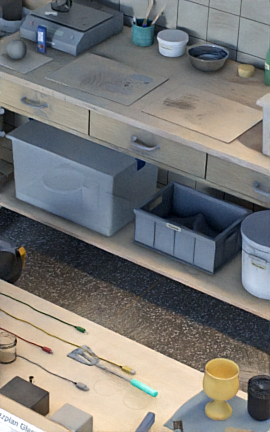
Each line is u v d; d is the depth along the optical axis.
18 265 5.006
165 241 5.261
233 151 4.663
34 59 5.245
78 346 3.770
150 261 5.255
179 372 3.692
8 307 3.925
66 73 5.146
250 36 5.254
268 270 4.973
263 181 4.632
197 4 5.343
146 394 3.602
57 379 3.642
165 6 5.444
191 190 5.429
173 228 5.188
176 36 5.337
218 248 5.162
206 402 3.583
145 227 5.295
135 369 3.695
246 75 5.187
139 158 4.944
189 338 5.155
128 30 5.547
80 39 5.277
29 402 3.437
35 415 3.051
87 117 5.009
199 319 5.267
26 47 5.232
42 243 5.701
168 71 5.214
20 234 5.755
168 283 5.477
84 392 3.598
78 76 5.127
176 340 5.140
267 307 5.015
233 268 5.237
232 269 5.230
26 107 5.183
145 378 3.662
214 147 4.682
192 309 5.324
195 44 5.294
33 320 3.874
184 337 5.159
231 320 5.270
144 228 5.300
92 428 3.419
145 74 5.169
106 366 3.701
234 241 5.273
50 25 5.359
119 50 5.367
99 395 3.590
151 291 5.422
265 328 5.233
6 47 5.333
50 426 3.029
